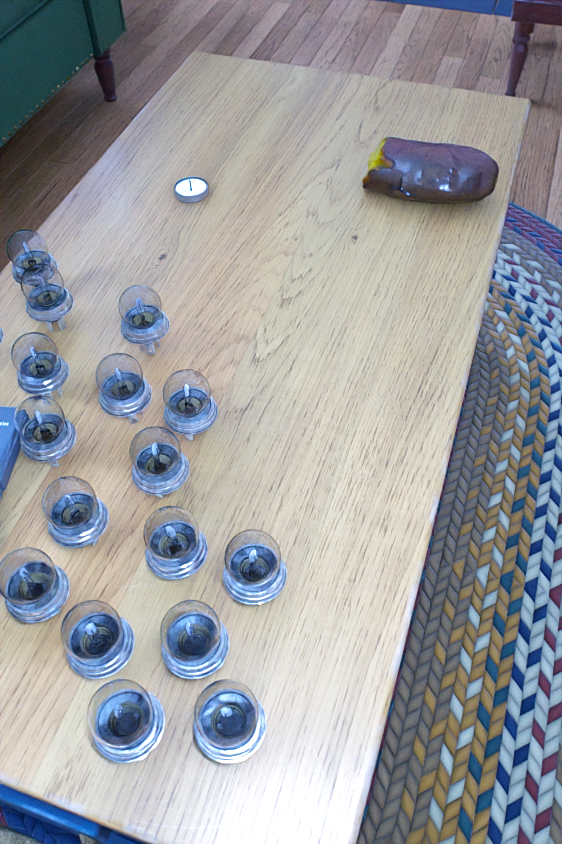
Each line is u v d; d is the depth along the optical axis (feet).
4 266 4.734
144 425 2.027
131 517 1.844
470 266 2.415
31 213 5.081
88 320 2.293
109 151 2.895
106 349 2.212
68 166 5.436
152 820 1.414
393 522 1.819
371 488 1.883
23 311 2.326
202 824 1.408
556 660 3.027
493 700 2.932
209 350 2.200
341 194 2.679
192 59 3.368
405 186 2.562
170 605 1.695
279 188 2.710
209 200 2.673
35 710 1.550
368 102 3.089
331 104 3.084
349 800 1.430
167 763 1.480
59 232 2.576
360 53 6.461
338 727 1.517
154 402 2.078
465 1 7.086
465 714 2.901
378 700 1.550
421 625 3.137
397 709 2.920
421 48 6.502
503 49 6.467
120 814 1.422
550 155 5.398
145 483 1.762
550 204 5.021
